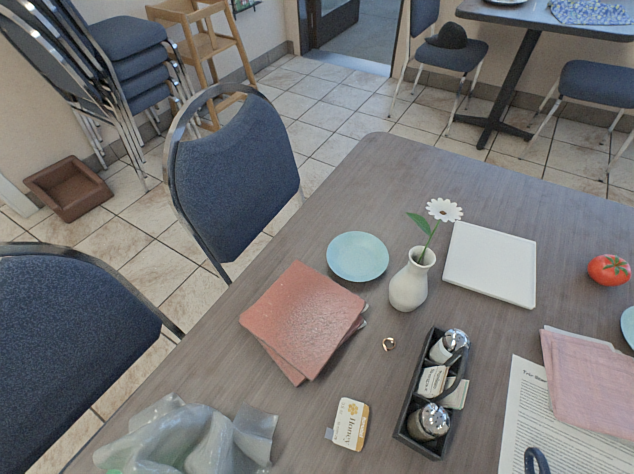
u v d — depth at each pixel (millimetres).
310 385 456
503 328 502
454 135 2114
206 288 1417
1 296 465
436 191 705
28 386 530
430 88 2533
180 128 647
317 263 591
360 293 548
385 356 479
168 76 1681
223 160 726
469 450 402
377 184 725
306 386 455
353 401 428
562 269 568
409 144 819
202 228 739
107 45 1398
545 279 556
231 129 731
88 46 1310
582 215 649
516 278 544
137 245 1585
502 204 675
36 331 515
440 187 713
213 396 450
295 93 2543
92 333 592
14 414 526
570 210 658
